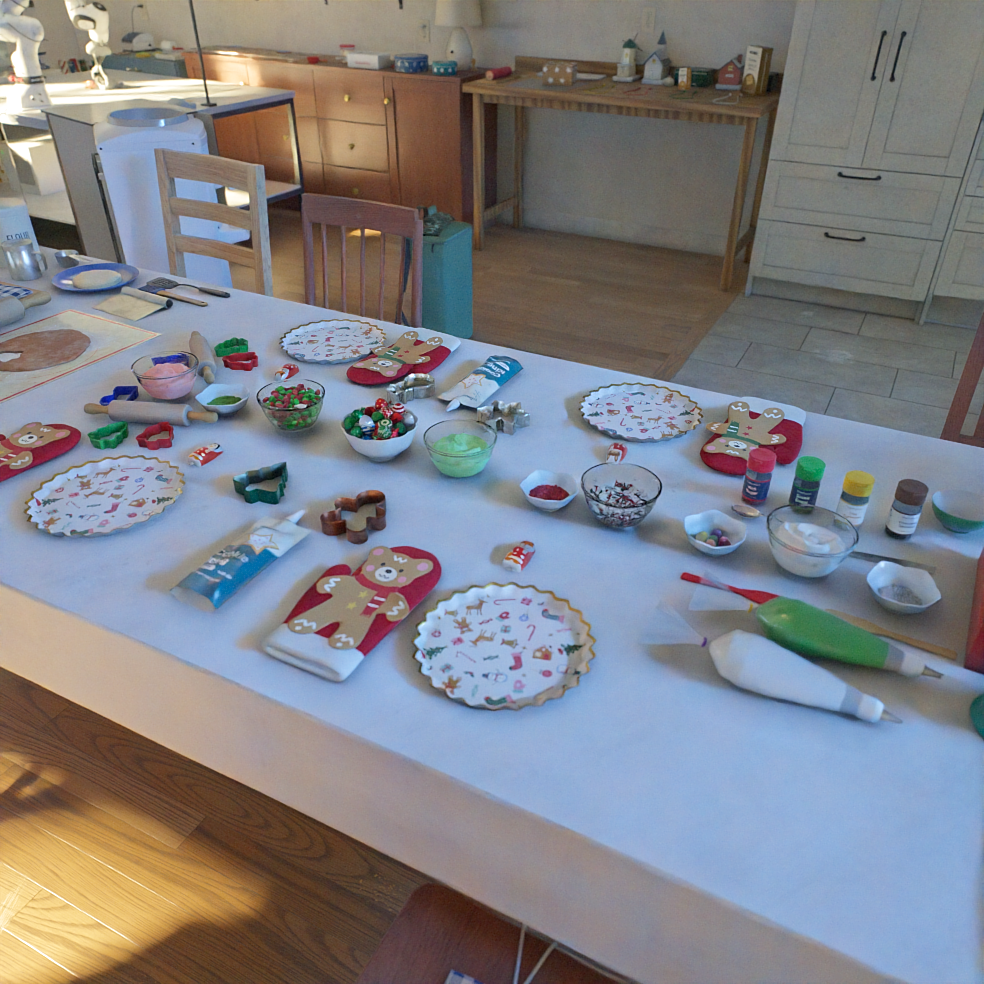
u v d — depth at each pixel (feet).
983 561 3.795
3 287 6.641
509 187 17.035
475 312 13.305
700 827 2.784
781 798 2.881
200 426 5.012
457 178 15.800
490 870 3.121
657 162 15.483
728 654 3.245
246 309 6.578
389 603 3.602
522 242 16.367
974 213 11.971
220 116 14.665
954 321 12.918
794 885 2.622
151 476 4.543
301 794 3.503
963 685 3.328
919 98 11.597
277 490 4.310
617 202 16.176
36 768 5.997
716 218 15.485
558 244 16.278
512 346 12.212
